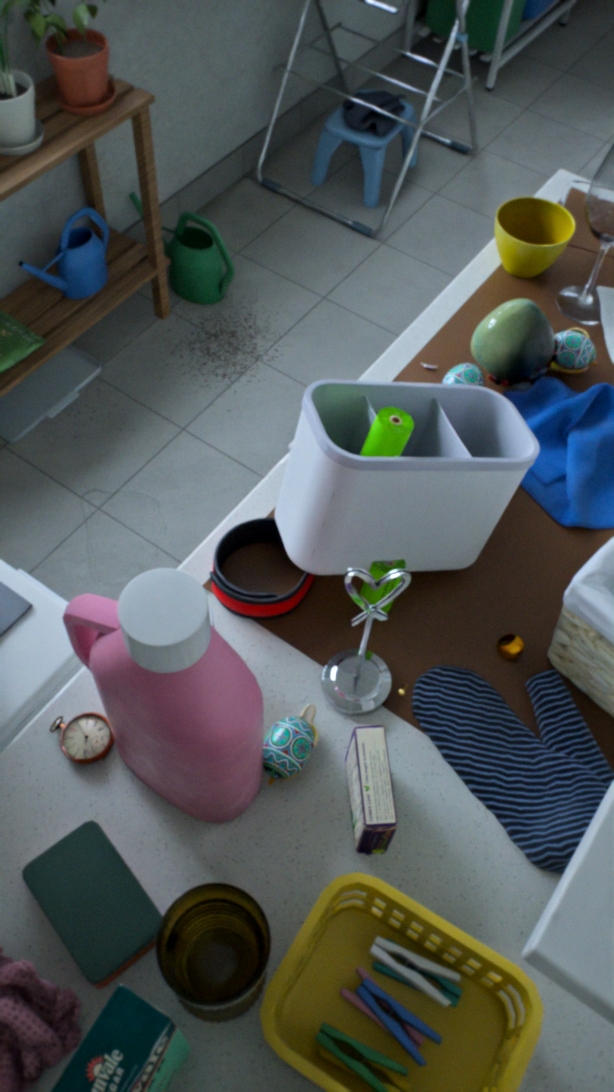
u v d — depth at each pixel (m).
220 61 2.429
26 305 2.173
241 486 2.113
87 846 0.733
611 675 0.811
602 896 0.345
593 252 1.189
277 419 2.233
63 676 0.917
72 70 1.796
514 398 1.065
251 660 0.869
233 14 2.376
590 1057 0.694
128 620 0.576
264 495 0.979
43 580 1.946
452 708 0.838
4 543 1.994
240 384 2.293
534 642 0.891
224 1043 0.688
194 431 2.199
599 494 0.996
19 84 1.771
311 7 2.645
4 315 2.121
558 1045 0.698
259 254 2.577
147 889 0.748
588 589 0.758
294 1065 0.626
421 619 0.900
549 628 0.901
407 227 2.677
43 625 0.935
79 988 0.704
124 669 0.623
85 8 1.801
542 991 0.718
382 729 0.758
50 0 1.808
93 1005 0.698
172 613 0.580
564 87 3.148
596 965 0.331
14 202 2.079
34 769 0.799
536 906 0.754
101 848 0.733
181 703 0.616
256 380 2.303
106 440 2.171
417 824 0.788
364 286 2.522
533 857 0.761
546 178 2.845
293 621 0.892
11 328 2.079
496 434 0.888
